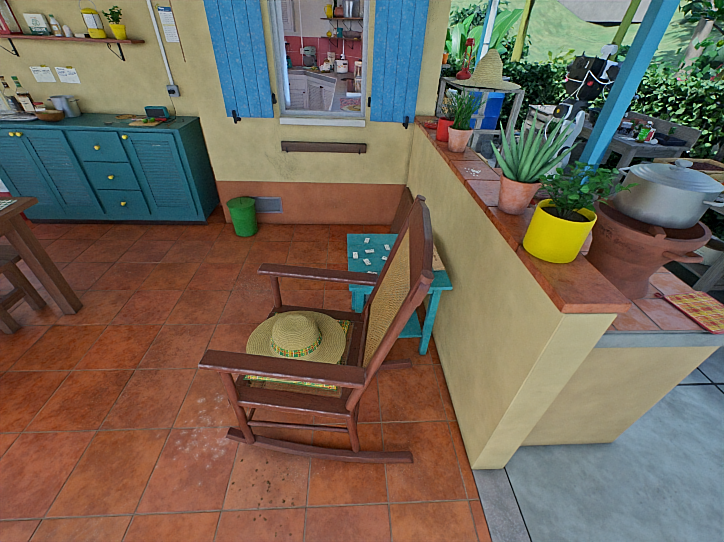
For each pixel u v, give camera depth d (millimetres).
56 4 2278
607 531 1226
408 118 2443
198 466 1348
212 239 2775
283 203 2924
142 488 1276
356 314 1527
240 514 1221
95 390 1604
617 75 2375
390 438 1474
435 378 1741
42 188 2644
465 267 1459
